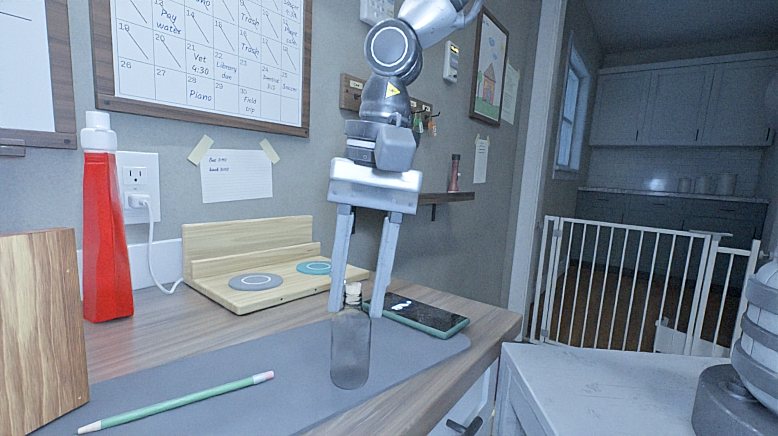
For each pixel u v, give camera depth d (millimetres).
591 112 3930
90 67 509
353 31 908
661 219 3476
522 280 2080
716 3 2847
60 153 496
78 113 505
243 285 561
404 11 286
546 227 2005
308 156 845
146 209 584
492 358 470
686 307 2902
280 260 716
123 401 310
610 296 3066
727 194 3445
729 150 3570
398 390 354
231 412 304
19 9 441
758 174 3462
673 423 332
